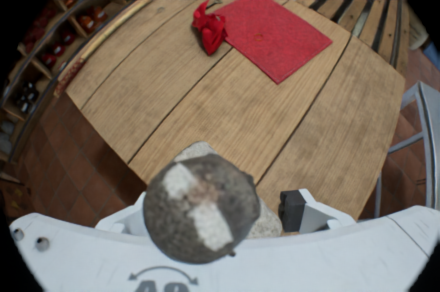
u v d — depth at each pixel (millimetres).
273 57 419
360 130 373
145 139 386
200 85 411
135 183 1190
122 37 469
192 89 409
